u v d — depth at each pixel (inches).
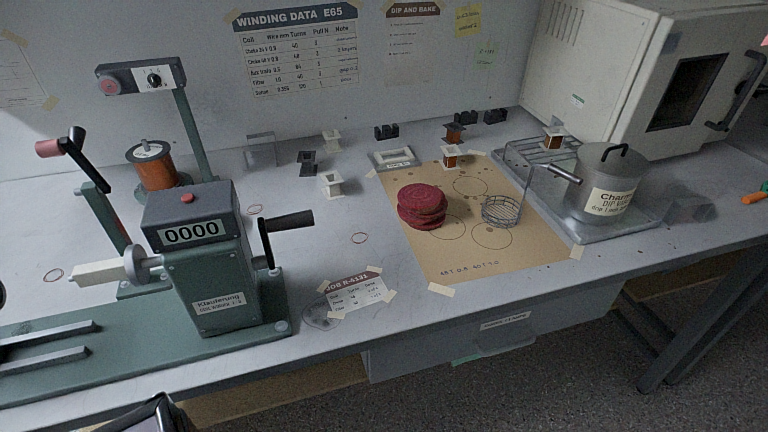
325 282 28.49
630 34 32.86
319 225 33.29
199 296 22.08
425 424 54.94
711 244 31.17
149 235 19.21
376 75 42.82
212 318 23.46
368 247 31.25
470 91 47.41
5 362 23.40
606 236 31.35
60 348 24.07
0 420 21.41
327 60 40.27
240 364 23.77
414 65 43.28
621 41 33.79
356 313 26.49
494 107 49.85
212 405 49.35
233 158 41.47
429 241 31.65
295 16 36.98
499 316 30.20
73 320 25.61
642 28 31.75
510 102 50.08
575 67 39.27
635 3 32.39
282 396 50.14
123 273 21.58
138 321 25.51
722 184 37.22
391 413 56.11
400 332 25.45
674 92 41.19
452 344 30.80
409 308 26.77
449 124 43.20
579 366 61.26
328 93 42.53
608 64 35.49
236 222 20.27
